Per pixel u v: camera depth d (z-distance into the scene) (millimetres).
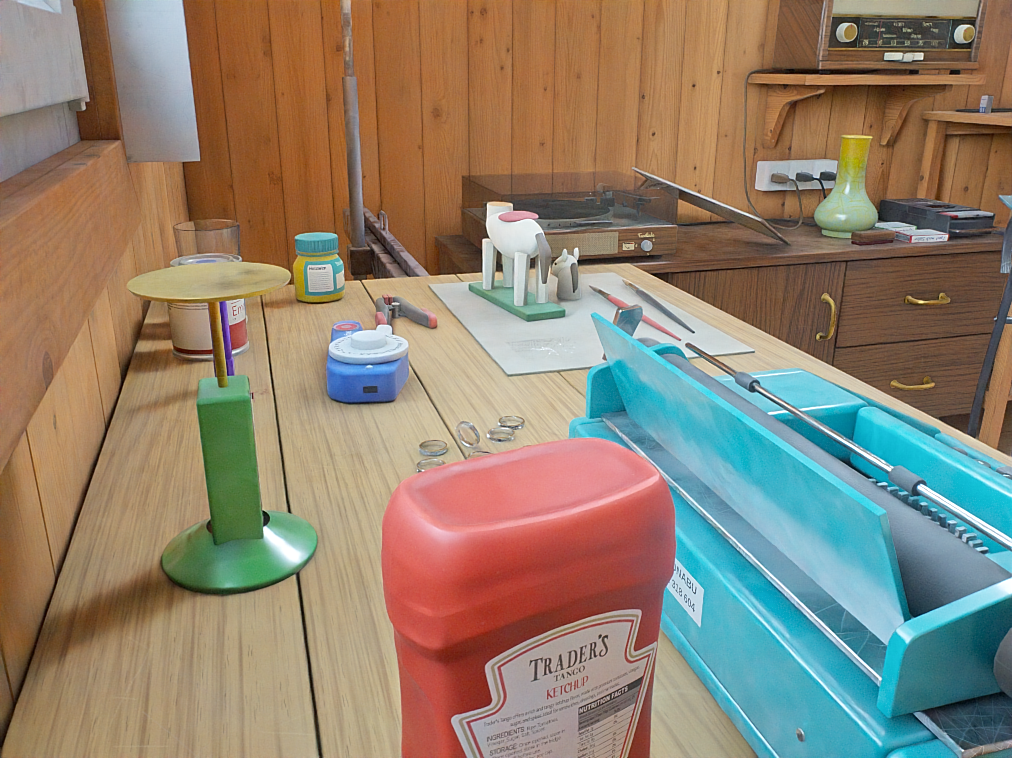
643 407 472
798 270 1999
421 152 2089
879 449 485
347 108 1558
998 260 2155
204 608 463
